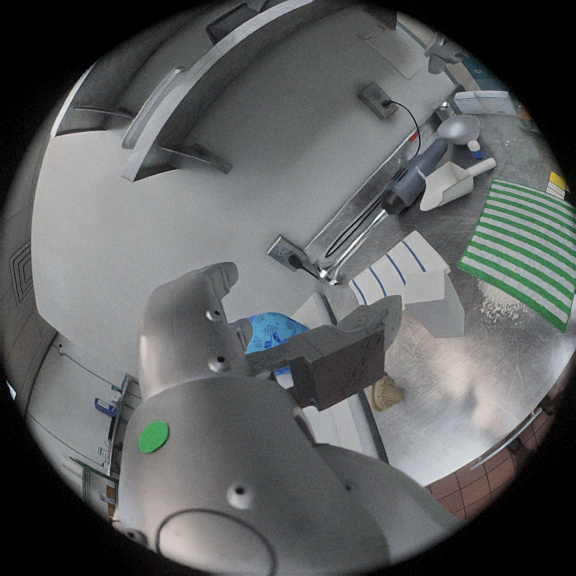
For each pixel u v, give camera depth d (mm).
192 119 399
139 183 511
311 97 444
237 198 604
